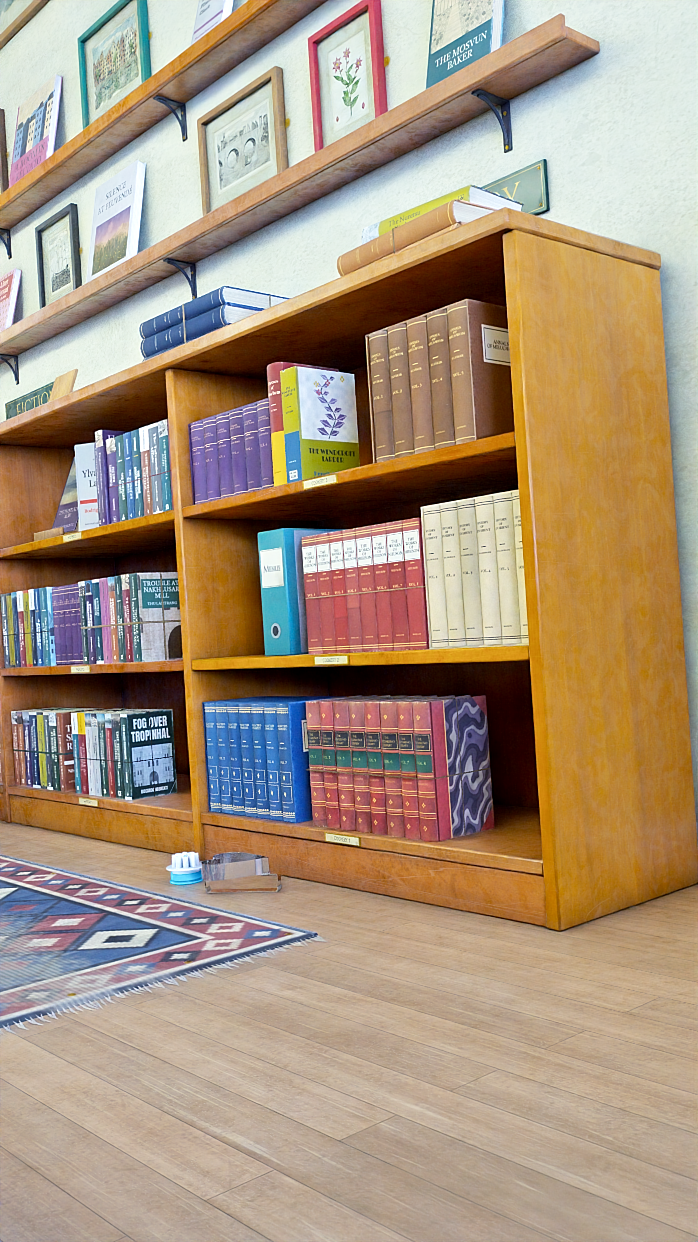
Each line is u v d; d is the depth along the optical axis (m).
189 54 2.503
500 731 1.989
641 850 1.607
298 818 1.935
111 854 2.247
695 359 1.704
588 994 1.232
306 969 1.390
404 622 1.713
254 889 1.840
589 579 1.560
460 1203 0.803
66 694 2.866
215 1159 0.895
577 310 1.572
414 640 1.698
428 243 1.590
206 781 2.131
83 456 2.518
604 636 1.576
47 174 3.044
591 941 1.433
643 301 1.678
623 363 1.637
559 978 1.293
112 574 2.968
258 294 2.156
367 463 2.222
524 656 1.513
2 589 2.769
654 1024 1.129
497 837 1.689
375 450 1.751
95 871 2.086
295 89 2.385
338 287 1.738
